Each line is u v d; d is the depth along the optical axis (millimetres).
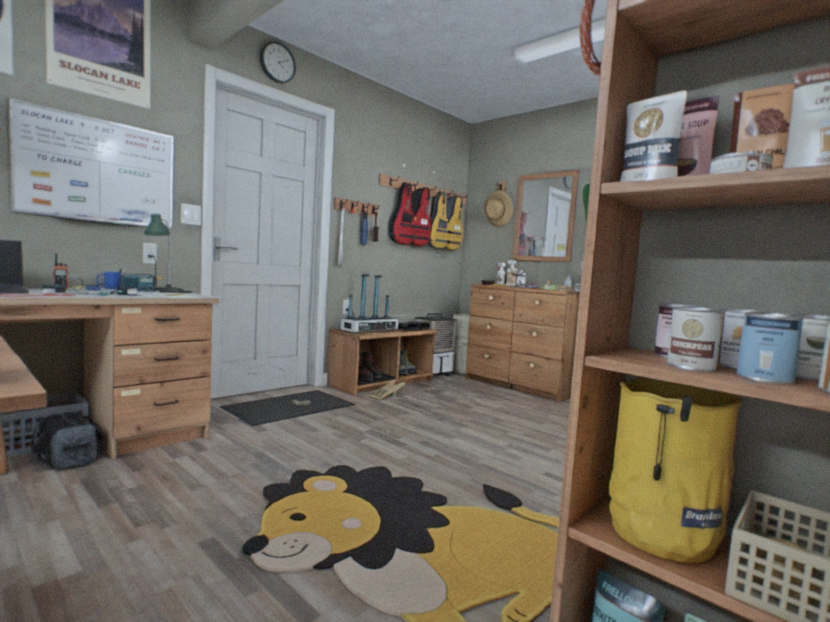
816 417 842
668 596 1018
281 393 3407
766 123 819
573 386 901
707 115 880
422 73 3578
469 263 4728
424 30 2939
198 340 2488
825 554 811
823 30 824
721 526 826
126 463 2116
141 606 1261
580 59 3196
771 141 815
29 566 1393
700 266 963
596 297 899
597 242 876
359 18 2845
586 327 882
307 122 3451
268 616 1254
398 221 3948
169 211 2762
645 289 1037
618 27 843
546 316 3663
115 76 2510
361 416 2992
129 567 1415
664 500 814
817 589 700
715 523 806
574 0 2528
